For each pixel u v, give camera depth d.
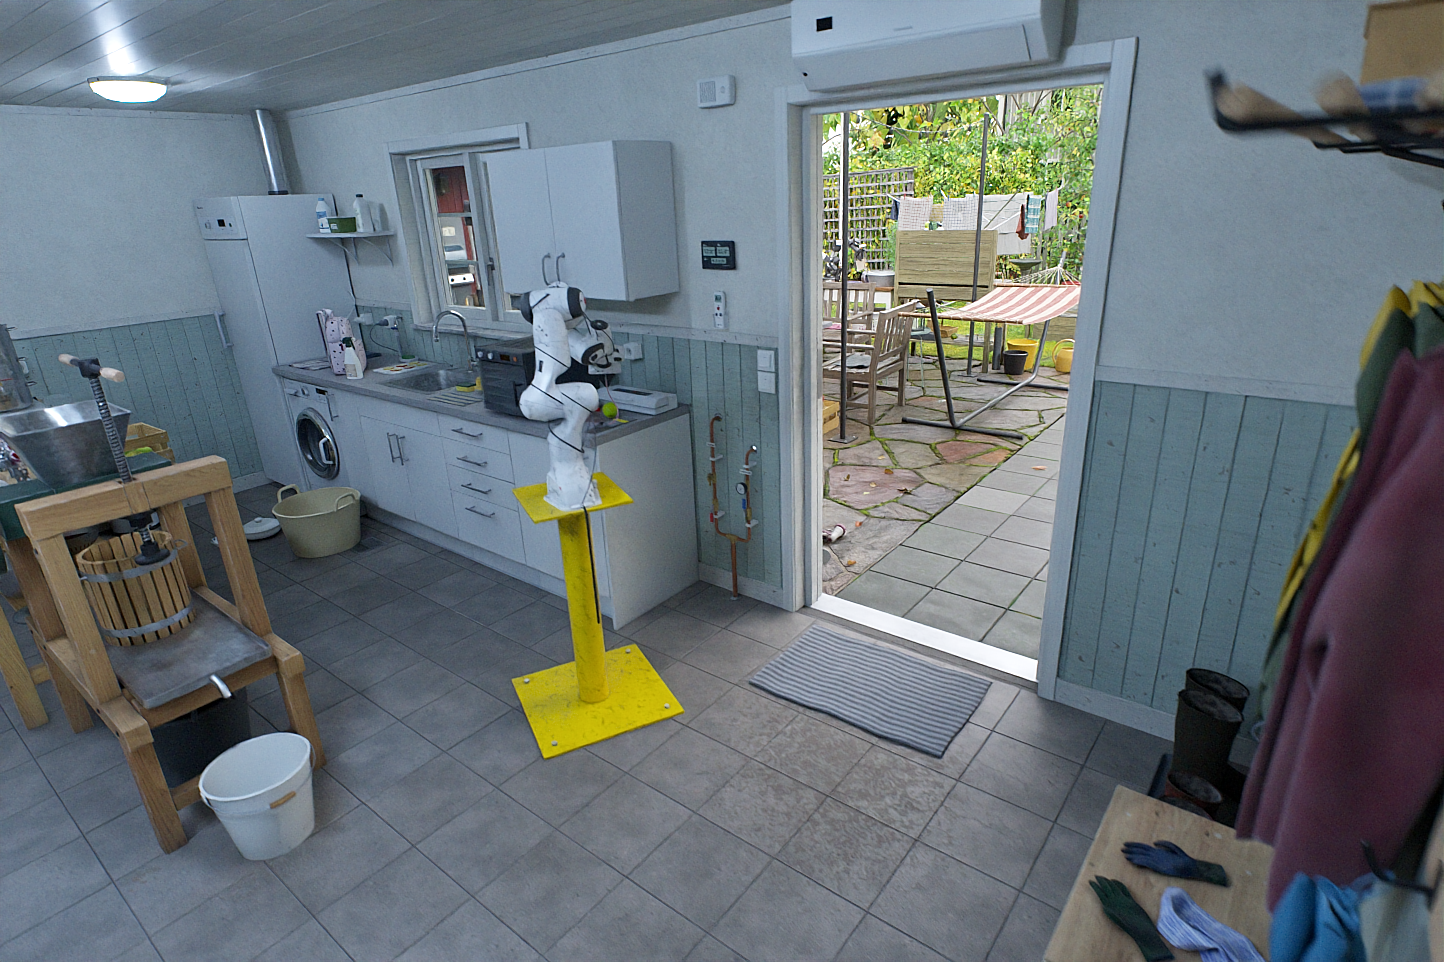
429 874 2.232
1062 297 6.587
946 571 3.831
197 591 2.940
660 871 2.207
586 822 2.392
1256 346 2.152
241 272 4.716
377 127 4.435
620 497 2.649
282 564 4.238
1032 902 2.060
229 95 4.167
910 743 2.648
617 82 3.265
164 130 4.687
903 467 5.251
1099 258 2.315
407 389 4.063
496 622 3.554
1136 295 2.298
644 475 3.397
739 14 2.802
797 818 2.371
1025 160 13.631
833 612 3.501
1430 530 0.841
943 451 5.541
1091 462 2.525
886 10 2.303
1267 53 1.955
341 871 2.256
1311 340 2.072
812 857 2.230
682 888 2.150
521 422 3.376
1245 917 1.483
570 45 3.236
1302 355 2.094
